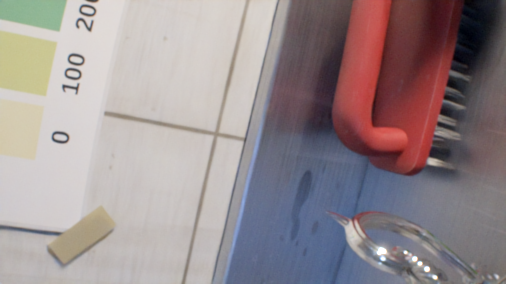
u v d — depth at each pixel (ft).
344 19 1.109
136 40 0.973
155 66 1.003
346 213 1.228
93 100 0.947
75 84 0.924
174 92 1.033
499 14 0.916
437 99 0.919
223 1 1.042
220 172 1.121
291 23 1.048
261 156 1.079
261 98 1.077
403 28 1.009
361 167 1.220
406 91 0.978
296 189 1.140
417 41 0.967
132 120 1.003
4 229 0.917
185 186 1.088
